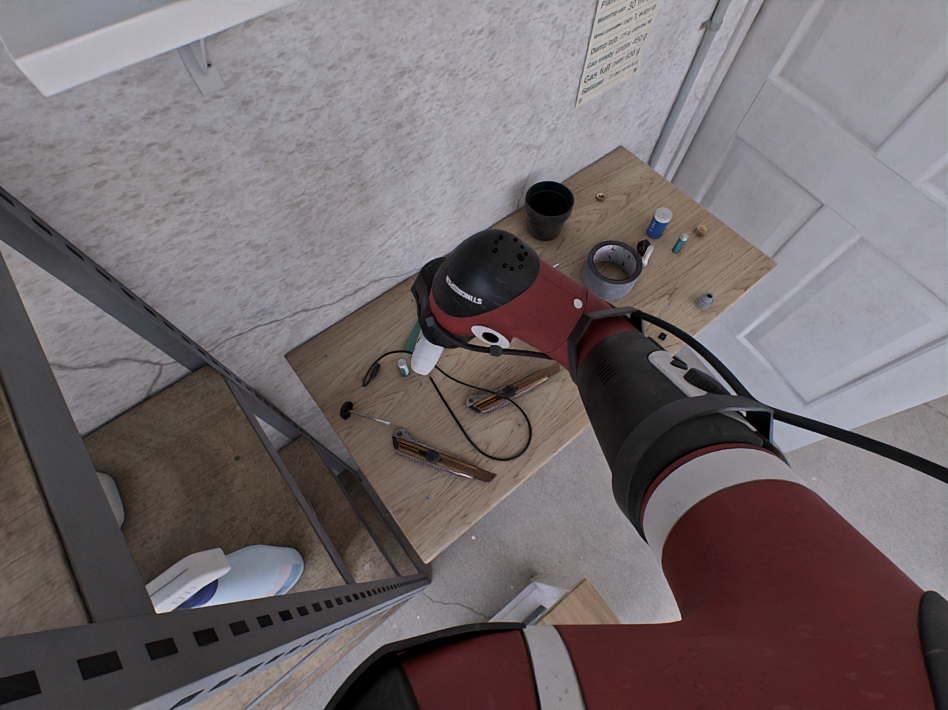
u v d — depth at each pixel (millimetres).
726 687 123
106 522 235
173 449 643
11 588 192
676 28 863
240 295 652
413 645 161
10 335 265
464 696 122
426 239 842
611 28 739
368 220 708
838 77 942
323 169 586
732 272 905
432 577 1424
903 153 906
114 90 391
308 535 595
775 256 1263
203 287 600
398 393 787
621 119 980
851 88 931
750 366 1540
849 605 149
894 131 907
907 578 168
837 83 948
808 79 992
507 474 728
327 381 795
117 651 185
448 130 677
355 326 844
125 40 228
